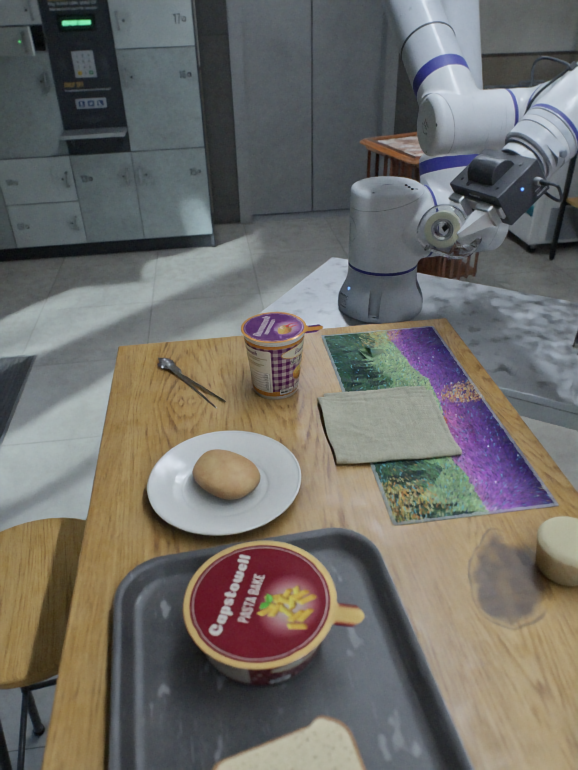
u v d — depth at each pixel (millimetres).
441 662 575
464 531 709
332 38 4029
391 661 573
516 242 4040
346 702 542
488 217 924
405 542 698
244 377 994
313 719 530
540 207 3660
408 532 710
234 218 4478
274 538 679
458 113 990
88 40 3346
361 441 842
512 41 4063
